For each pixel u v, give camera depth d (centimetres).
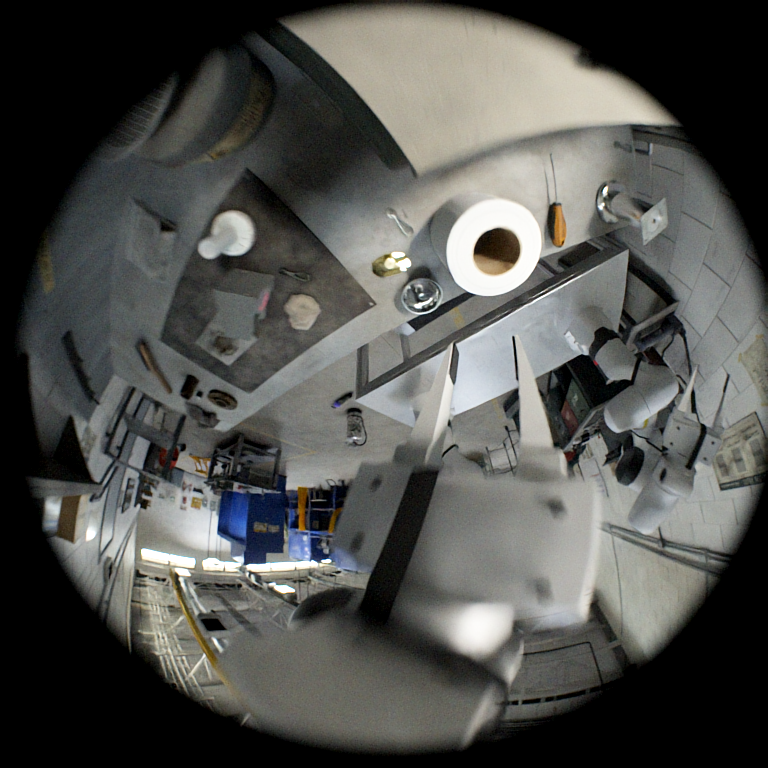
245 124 9.9
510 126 5.6
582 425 149.7
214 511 706.4
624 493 158.9
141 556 279.4
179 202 17.1
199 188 17.0
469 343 60.9
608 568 178.1
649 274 67.0
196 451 396.5
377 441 351.1
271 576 735.3
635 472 25.4
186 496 619.1
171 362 46.4
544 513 5.5
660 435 36.4
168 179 12.8
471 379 76.2
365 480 10.0
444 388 13.7
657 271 59.0
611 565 168.9
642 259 67.2
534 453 8.1
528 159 19.0
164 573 317.6
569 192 22.0
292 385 62.4
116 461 54.3
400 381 73.2
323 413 259.0
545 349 65.5
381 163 21.4
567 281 43.5
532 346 63.8
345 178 22.8
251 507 428.4
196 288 31.3
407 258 35.0
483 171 22.1
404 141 7.1
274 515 472.7
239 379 56.8
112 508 66.6
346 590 13.9
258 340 46.0
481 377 75.8
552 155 17.2
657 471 18.0
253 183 19.8
